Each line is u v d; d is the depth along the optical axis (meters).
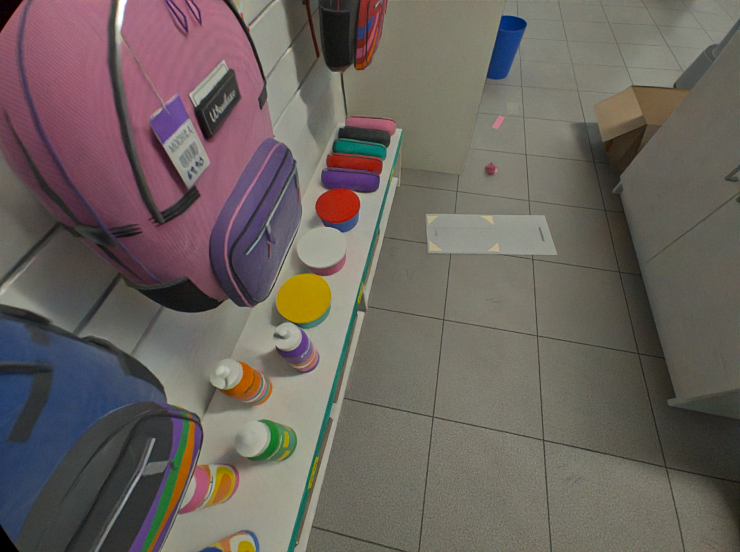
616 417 0.966
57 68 0.187
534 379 1.030
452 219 1.393
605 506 0.853
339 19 0.720
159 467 0.274
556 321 1.135
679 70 2.008
